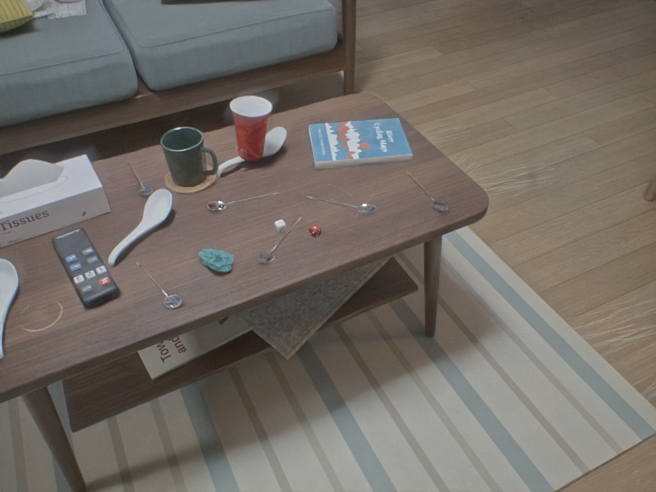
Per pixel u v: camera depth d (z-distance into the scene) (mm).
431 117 2057
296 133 1243
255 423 1196
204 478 1114
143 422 1201
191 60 1660
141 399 1054
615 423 1191
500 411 1211
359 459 1138
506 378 1268
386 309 1412
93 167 1159
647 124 2004
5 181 981
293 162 1166
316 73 1917
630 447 1155
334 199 1080
